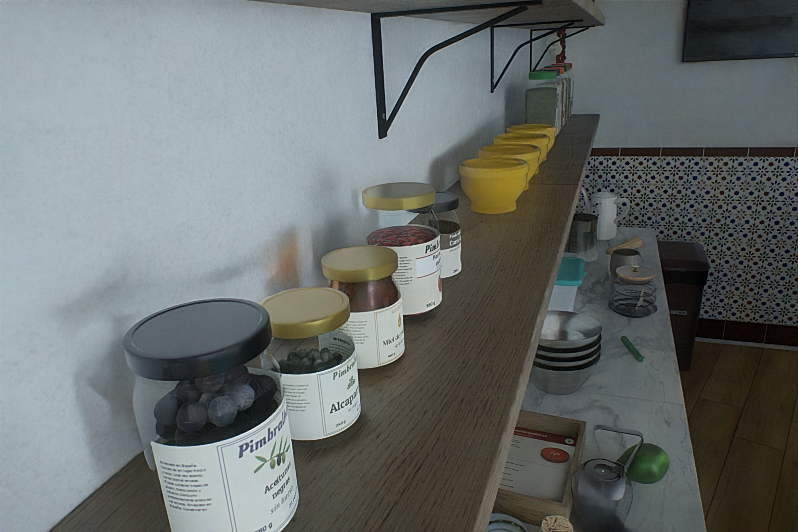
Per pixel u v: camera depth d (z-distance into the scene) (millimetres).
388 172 876
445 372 514
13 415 337
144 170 420
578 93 3142
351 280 484
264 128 560
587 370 1245
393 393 487
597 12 1459
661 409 1226
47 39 342
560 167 1330
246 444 303
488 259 781
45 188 347
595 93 3115
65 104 356
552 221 931
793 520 2088
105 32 381
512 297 659
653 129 3080
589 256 2058
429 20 1015
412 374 514
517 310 626
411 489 379
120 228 402
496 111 1629
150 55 418
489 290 682
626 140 3141
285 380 404
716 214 3109
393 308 505
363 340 500
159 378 283
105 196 389
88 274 380
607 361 1421
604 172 3225
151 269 432
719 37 2786
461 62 1237
